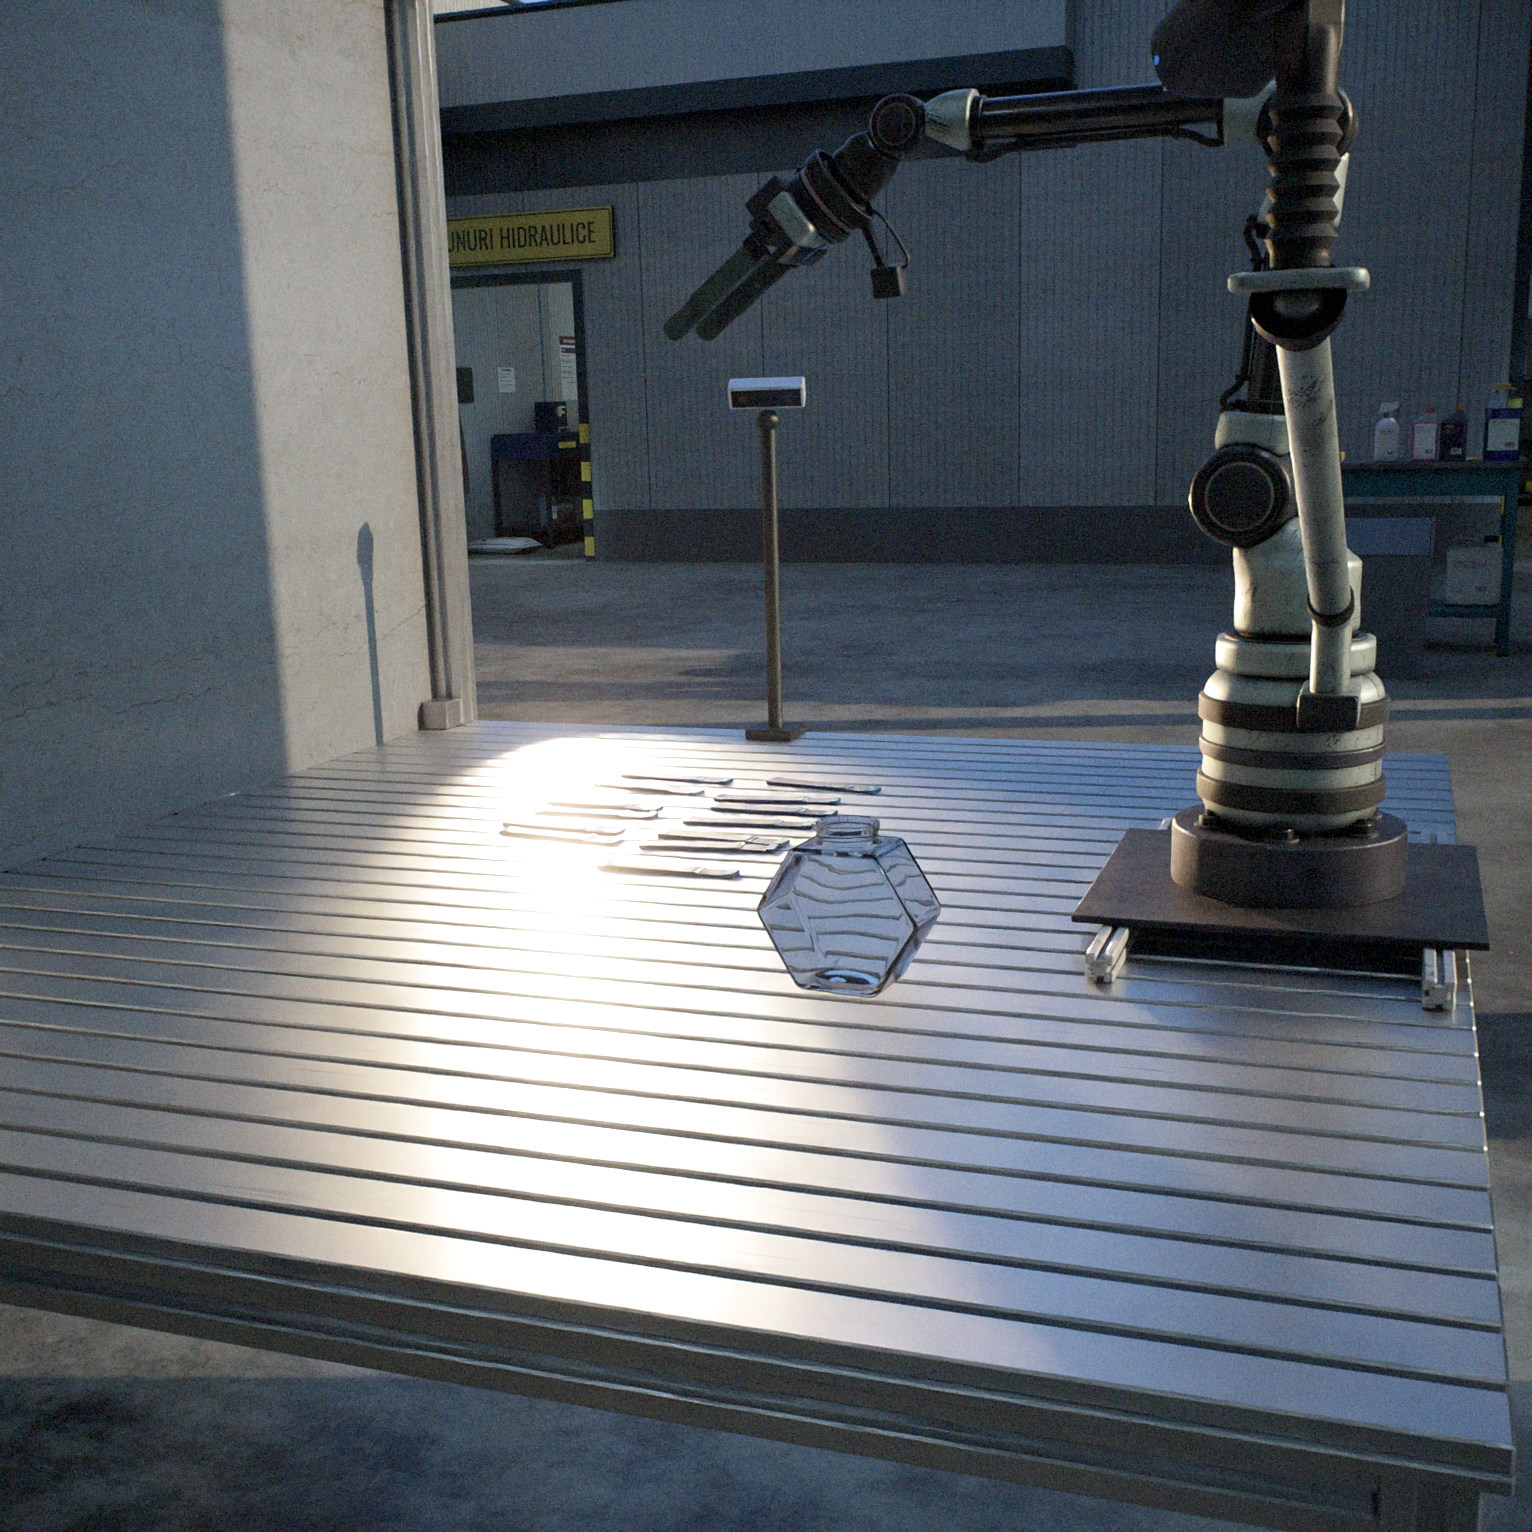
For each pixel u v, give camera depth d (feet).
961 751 6.806
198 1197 3.086
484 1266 2.784
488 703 24.484
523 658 28.944
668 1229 2.893
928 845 5.393
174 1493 6.555
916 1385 2.489
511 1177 3.108
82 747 5.669
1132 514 42.246
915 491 44.024
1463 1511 2.292
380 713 7.321
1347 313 39.617
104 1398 7.211
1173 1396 2.374
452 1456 6.738
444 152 46.566
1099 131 4.325
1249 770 4.331
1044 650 28.136
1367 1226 2.834
